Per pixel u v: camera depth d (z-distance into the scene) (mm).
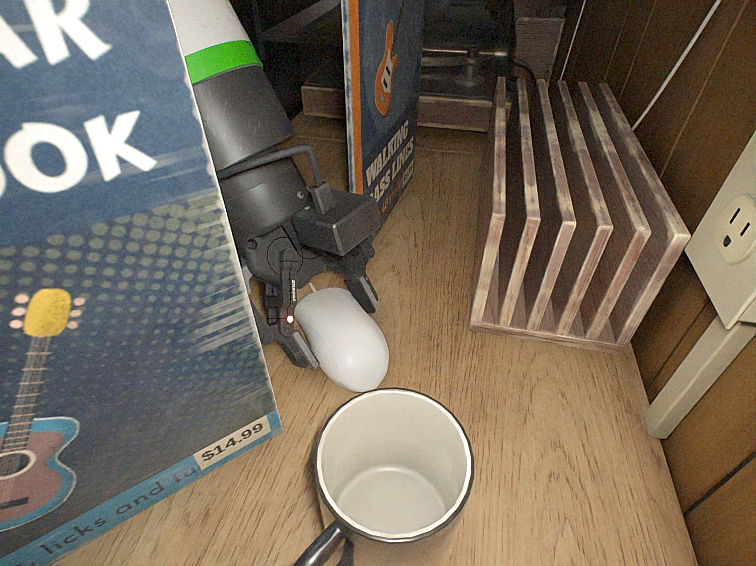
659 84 443
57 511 249
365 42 369
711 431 284
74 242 176
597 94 567
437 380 373
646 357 382
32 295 178
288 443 329
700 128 352
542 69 1084
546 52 1059
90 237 179
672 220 326
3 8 131
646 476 314
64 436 224
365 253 399
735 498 255
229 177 303
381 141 469
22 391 198
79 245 178
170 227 195
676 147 386
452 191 617
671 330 348
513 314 417
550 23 1021
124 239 187
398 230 542
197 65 270
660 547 281
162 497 296
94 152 163
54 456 228
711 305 302
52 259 175
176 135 176
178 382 248
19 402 201
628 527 289
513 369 383
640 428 342
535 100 565
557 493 304
